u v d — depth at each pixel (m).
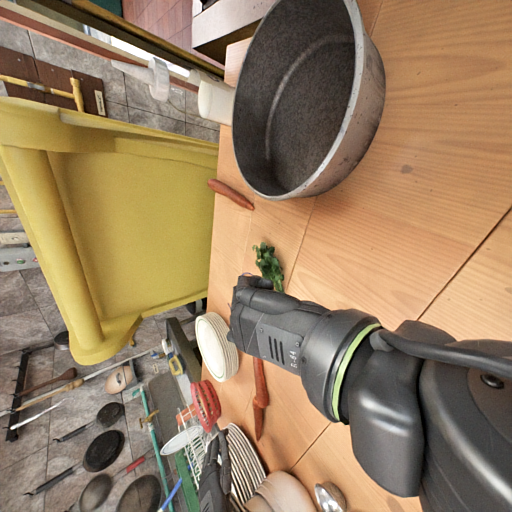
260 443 0.544
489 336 0.165
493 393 0.061
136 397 1.393
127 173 0.625
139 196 0.677
